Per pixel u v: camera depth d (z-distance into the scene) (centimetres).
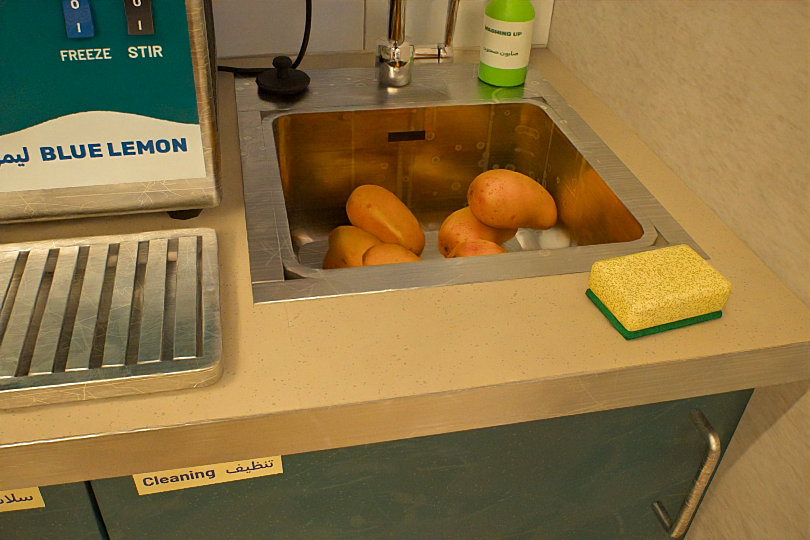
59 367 49.0
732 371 55.0
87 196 58.6
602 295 55.9
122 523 55.4
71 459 45.9
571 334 54.7
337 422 49.0
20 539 54.2
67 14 49.6
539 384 51.1
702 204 70.7
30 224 63.0
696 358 53.2
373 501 60.3
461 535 66.0
